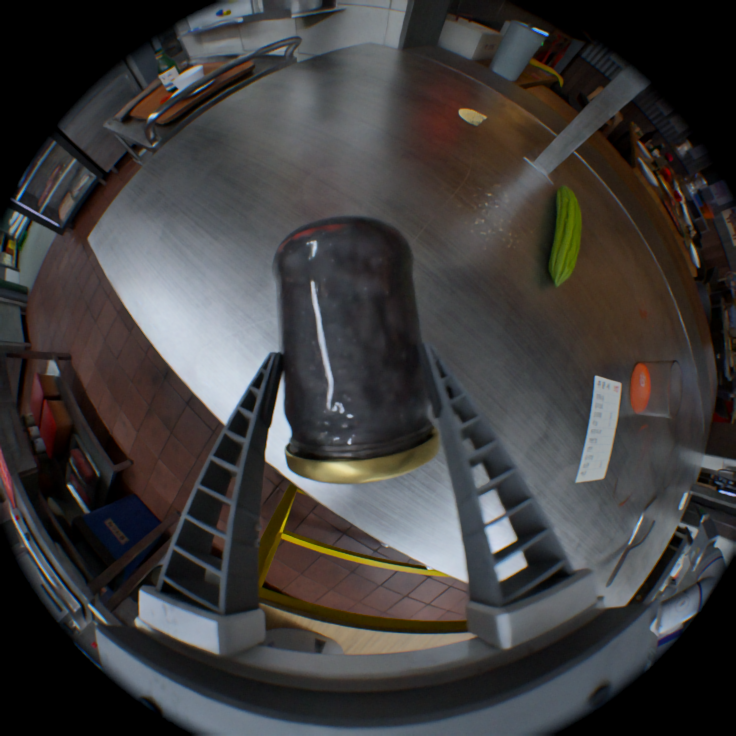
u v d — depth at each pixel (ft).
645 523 0.906
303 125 0.695
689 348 0.965
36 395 1.823
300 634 1.089
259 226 0.687
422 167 0.738
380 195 0.723
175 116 0.841
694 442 1.013
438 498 0.739
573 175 0.822
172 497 3.351
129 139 0.816
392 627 1.257
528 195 0.781
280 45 0.634
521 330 0.766
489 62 0.996
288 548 3.557
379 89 0.724
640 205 0.910
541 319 0.775
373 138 0.721
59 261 2.830
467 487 0.195
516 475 0.192
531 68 1.076
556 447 0.784
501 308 0.759
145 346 3.319
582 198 0.822
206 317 0.674
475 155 0.760
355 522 0.715
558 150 0.636
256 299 0.689
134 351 3.293
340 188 0.711
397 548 0.728
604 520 0.833
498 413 0.757
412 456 0.293
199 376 0.672
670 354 0.904
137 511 2.940
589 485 0.809
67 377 3.013
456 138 0.754
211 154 0.659
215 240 0.673
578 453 0.797
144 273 0.644
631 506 0.865
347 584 3.644
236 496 0.182
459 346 0.744
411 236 0.732
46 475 2.146
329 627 1.154
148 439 3.319
